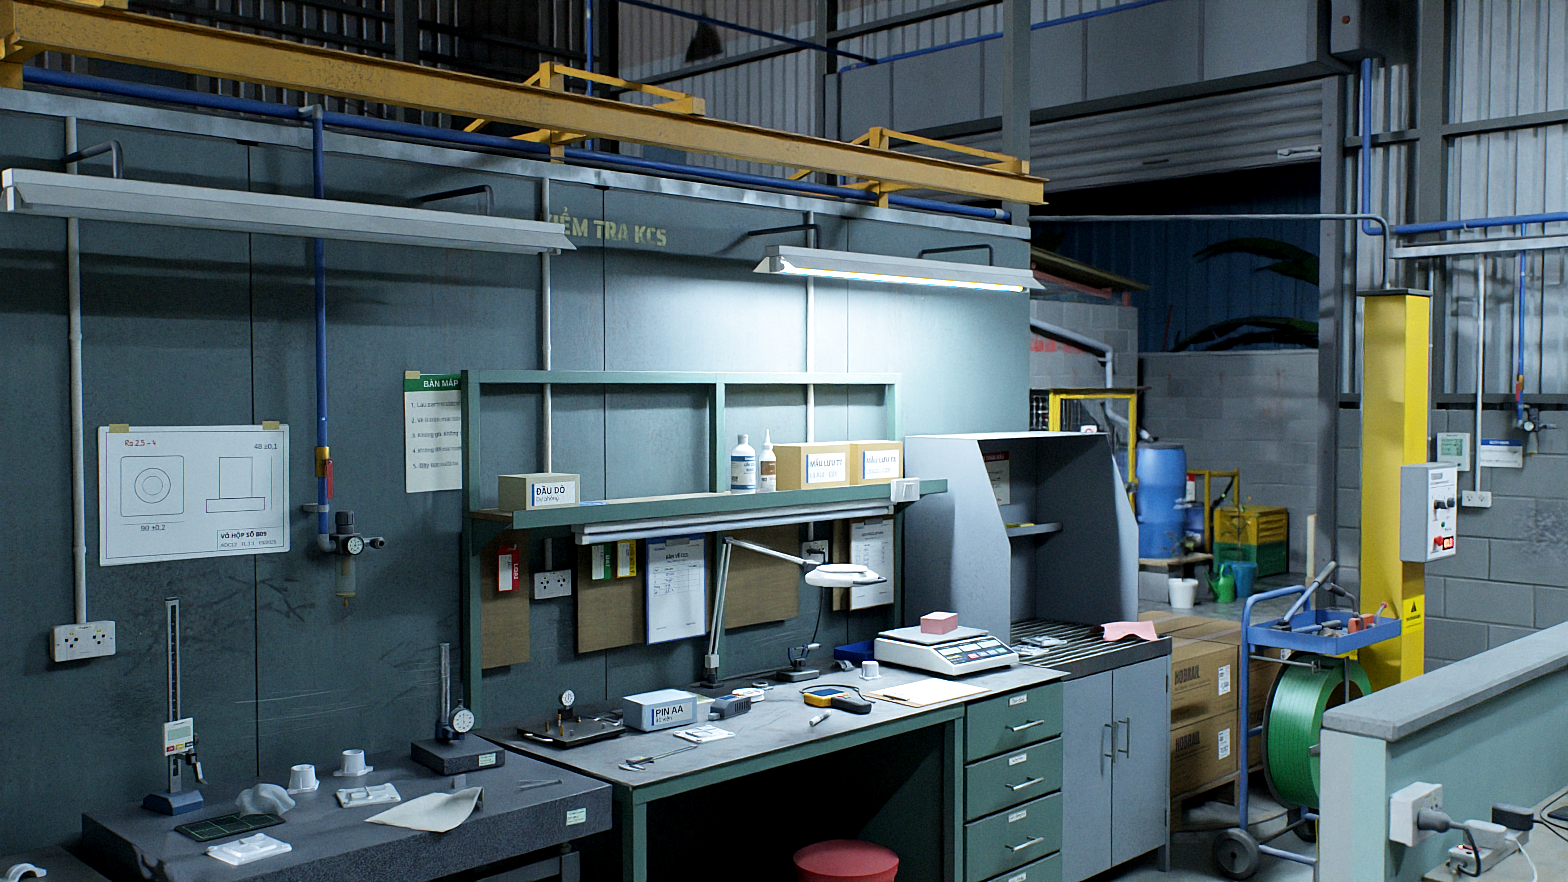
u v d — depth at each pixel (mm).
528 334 3766
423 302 3540
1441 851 2290
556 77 3817
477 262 3648
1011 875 4155
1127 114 7902
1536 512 6505
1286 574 12893
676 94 3453
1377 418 5329
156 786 3106
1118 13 7531
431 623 3580
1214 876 4963
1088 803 4632
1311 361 12856
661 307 4090
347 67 2802
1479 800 2407
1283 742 4826
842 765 4313
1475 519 6689
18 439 2891
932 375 4979
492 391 3690
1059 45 7800
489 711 3709
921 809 4092
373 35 9941
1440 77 6754
